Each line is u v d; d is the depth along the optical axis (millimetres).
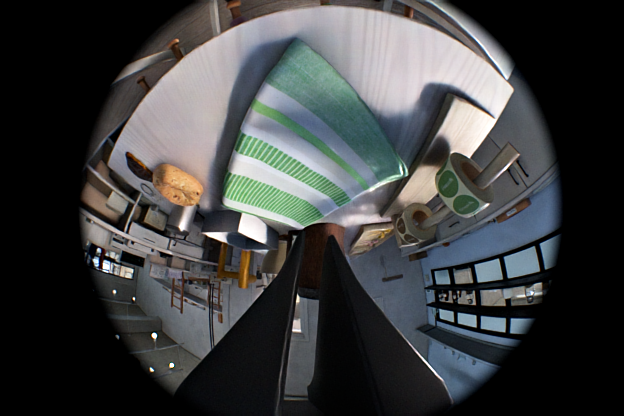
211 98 67
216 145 110
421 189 184
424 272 1735
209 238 1802
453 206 101
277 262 412
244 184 155
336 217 293
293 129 101
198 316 1891
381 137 99
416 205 208
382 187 198
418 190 187
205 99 66
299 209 221
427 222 169
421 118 93
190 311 1921
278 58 54
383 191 208
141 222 602
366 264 1993
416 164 140
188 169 128
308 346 1392
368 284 1832
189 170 130
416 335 1256
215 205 219
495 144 380
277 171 143
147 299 1746
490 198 70
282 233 381
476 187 78
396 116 96
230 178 139
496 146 377
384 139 101
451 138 94
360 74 67
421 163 133
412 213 201
